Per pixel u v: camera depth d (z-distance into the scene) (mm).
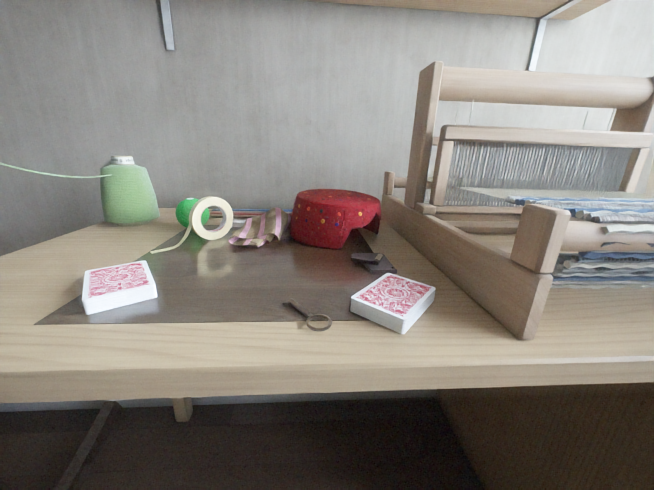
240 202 796
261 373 217
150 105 704
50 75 669
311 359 226
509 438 684
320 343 246
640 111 492
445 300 326
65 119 701
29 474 781
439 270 412
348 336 256
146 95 696
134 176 564
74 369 209
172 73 685
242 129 736
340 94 726
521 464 646
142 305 294
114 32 651
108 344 236
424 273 400
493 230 606
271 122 735
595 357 239
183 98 704
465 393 872
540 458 594
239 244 487
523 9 663
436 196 474
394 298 292
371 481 790
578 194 426
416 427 952
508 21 699
